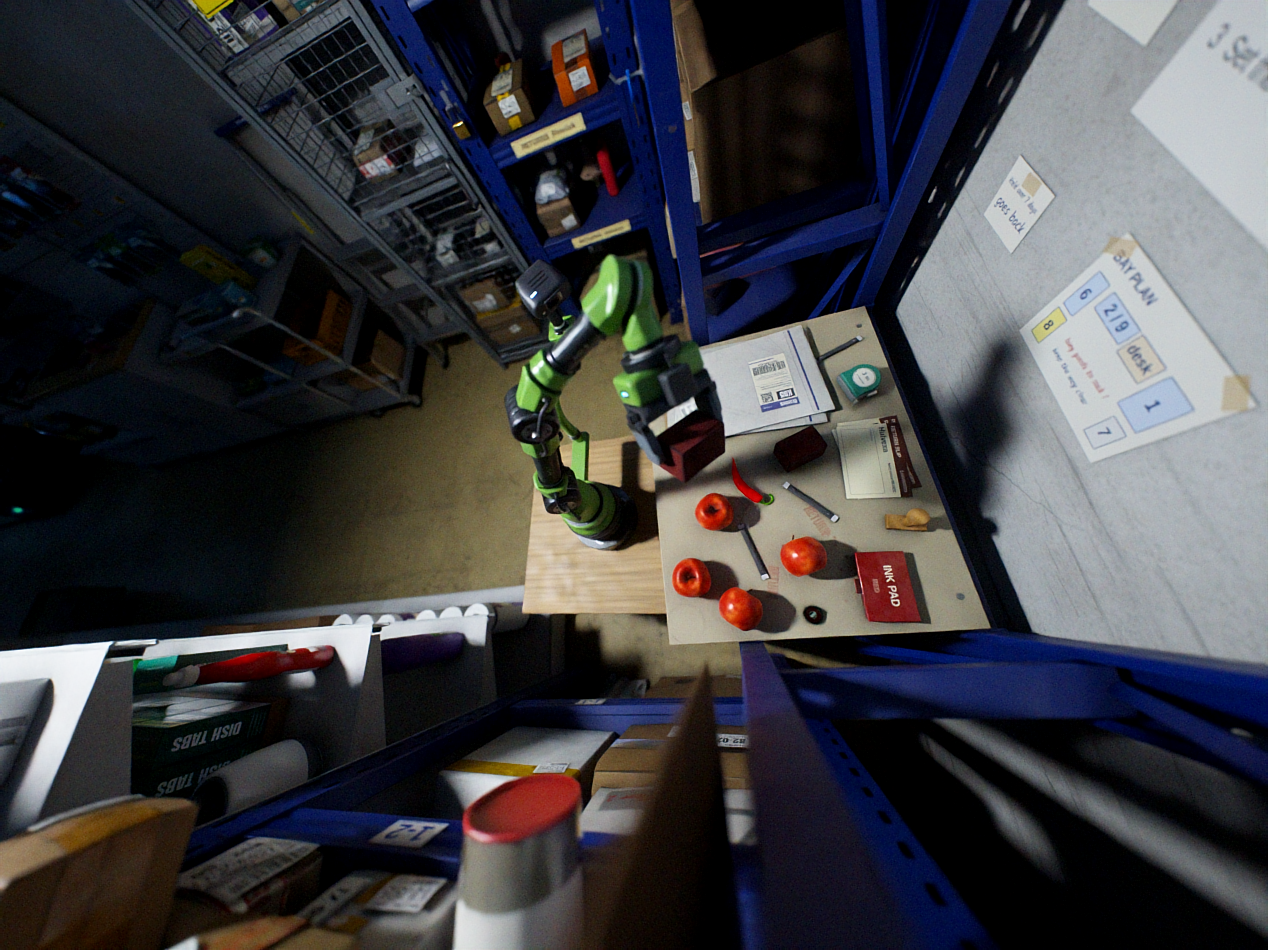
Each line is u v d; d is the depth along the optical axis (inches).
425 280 62.71
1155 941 17.48
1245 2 10.38
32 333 82.72
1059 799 21.89
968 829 32.84
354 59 48.00
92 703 16.49
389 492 84.14
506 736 32.04
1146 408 14.30
